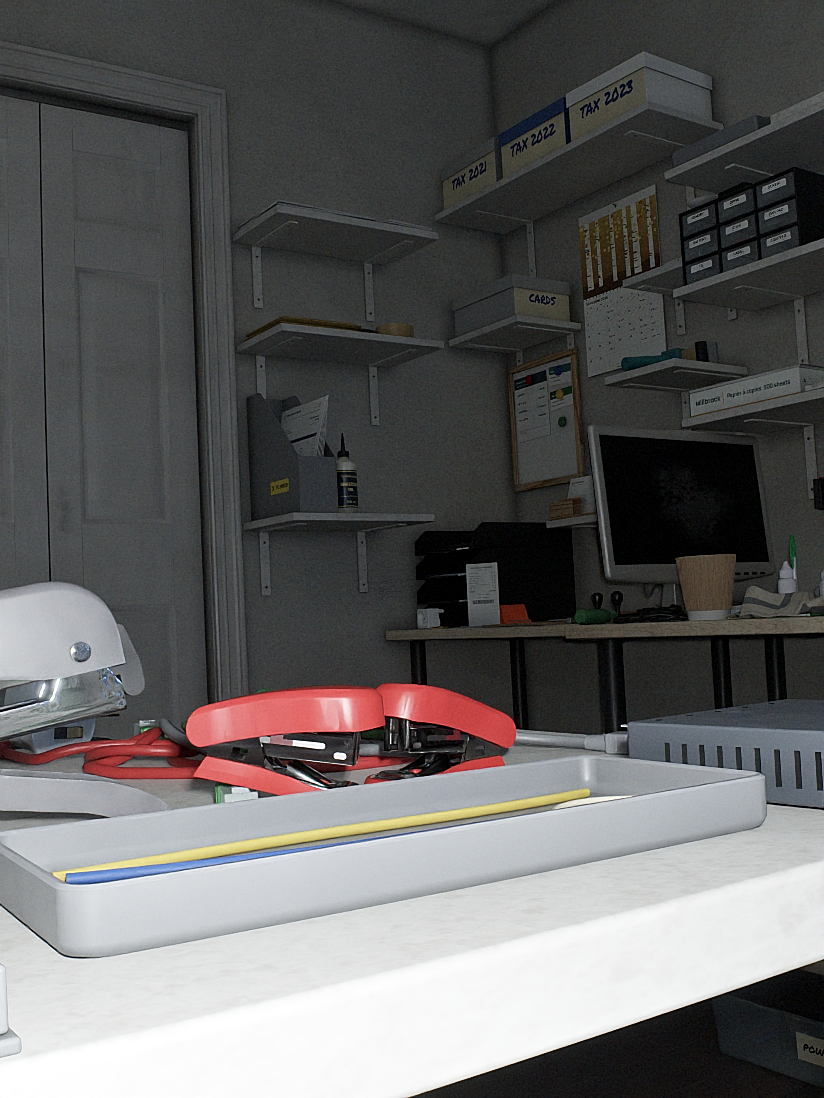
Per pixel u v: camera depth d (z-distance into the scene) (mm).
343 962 228
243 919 251
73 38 2688
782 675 2456
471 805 381
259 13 2976
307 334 2718
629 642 2951
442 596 3125
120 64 2749
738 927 272
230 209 2886
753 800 337
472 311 3140
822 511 2469
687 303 2780
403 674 3066
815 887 289
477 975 229
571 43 3110
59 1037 191
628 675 2954
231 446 2822
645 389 2898
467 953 231
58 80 2652
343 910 265
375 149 3147
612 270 2984
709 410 2406
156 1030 194
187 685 2758
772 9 2557
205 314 2817
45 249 2645
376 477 3067
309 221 2760
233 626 2793
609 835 307
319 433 2703
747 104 2621
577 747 551
